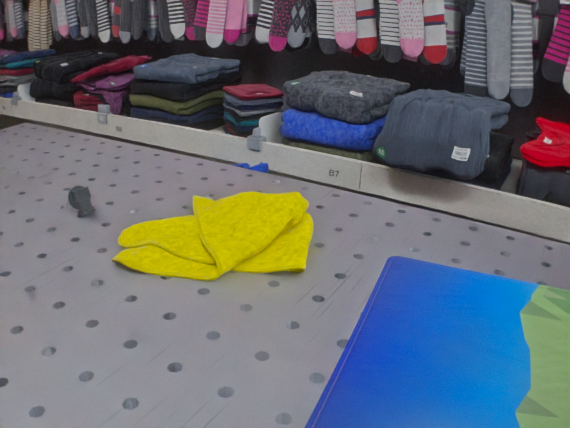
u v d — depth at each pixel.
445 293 0.491
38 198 0.694
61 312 0.445
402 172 1.131
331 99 1.224
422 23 1.231
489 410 0.344
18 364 0.375
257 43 1.782
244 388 0.368
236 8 1.570
